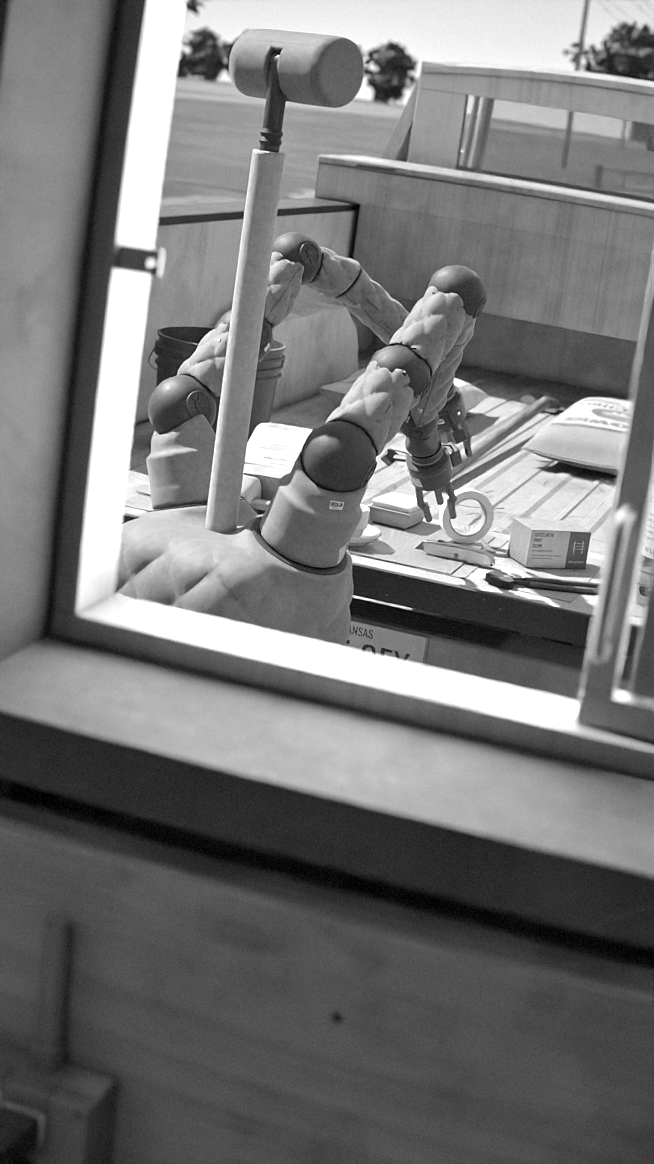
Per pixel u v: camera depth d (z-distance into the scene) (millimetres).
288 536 2847
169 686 1326
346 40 2696
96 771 1217
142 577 2886
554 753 1288
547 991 1134
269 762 1209
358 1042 1186
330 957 1177
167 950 1215
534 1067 1150
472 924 1193
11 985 1264
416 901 1388
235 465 2904
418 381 2886
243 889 1198
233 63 2779
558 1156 1160
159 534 2907
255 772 1188
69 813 1467
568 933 1354
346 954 1173
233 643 1368
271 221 2797
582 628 3327
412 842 1156
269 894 1199
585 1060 1137
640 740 1280
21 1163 1221
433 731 1312
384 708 1320
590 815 1194
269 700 1328
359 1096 1196
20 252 1211
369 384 2858
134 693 1301
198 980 1213
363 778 1204
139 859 1219
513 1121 1164
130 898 1214
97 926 1228
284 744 1245
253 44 2755
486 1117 1169
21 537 1314
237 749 1224
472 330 3084
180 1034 1228
